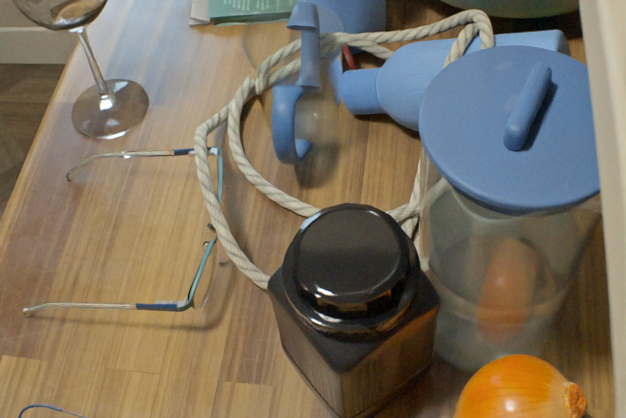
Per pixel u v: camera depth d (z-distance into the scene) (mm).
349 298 409
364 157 649
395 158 646
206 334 567
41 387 550
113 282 597
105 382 550
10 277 606
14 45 2016
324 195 630
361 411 492
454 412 520
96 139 682
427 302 448
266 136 669
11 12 1941
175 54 735
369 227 433
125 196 644
